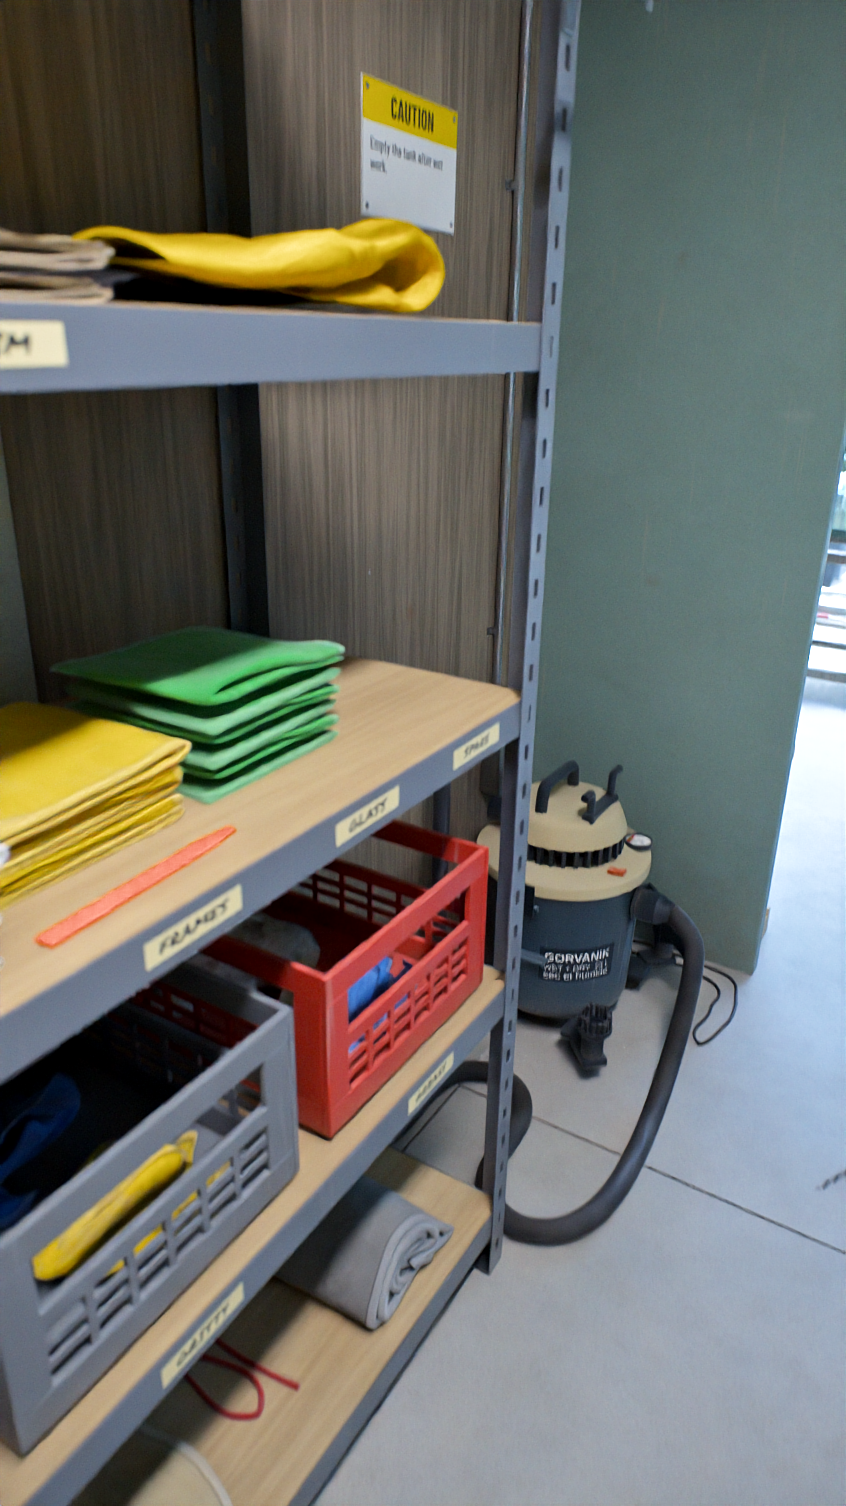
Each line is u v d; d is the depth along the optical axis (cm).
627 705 217.6
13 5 93.3
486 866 122.5
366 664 126.8
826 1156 173.2
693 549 199.0
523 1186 166.2
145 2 105.1
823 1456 126.4
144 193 110.1
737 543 194.0
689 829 219.1
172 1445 107.0
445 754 102.2
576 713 224.9
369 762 97.5
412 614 177.2
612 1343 140.3
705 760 211.9
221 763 87.9
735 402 186.0
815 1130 178.9
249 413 127.2
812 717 377.6
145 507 119.9
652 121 178.4
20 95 95.7
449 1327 142.2
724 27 168.1
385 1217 131.0
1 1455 75.2
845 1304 146.5
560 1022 206.3
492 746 111.4
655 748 217.3
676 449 194.5
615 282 190.7
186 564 127.7
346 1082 104.0
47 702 113.8
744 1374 136.4
